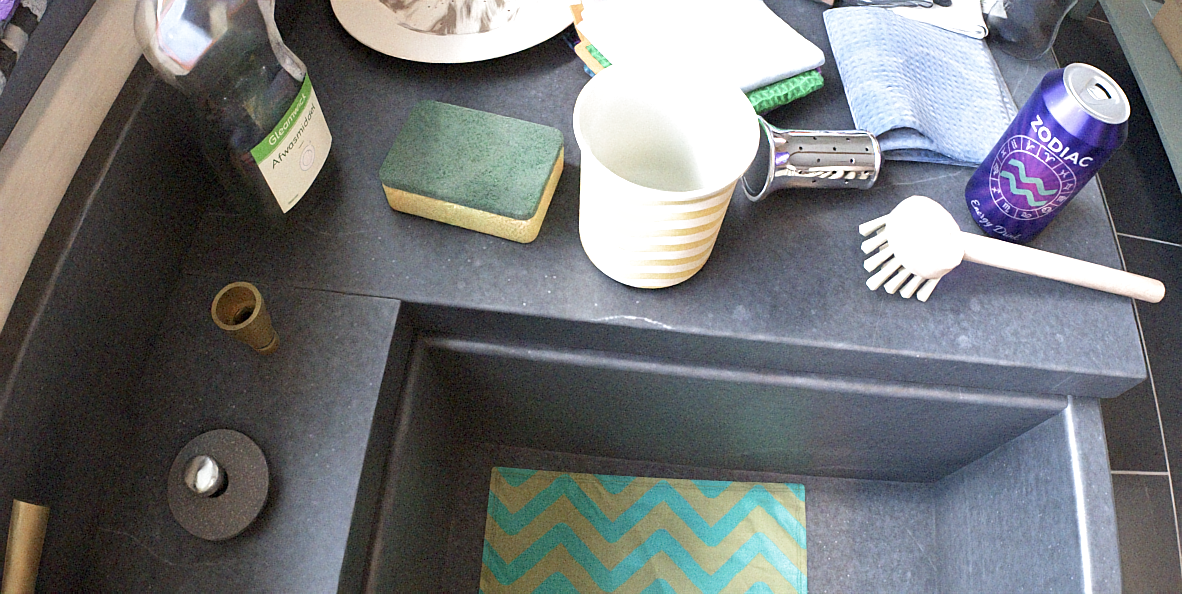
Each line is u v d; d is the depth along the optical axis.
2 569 0.252
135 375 0.359
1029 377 0.405
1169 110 1.575
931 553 0.576
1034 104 0.359
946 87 0.486
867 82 0.466
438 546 0.532
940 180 0.454
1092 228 0.443
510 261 0.412
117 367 0.342
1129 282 0.402
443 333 0.435
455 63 0.485
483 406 0.524
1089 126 0.332
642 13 0.474
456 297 0.400
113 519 0.330
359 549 0.356
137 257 0.352
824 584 0.564
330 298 0.397
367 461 0.361
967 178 0.456
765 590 0.560
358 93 0.470
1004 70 0.512
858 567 0.570
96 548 0.322
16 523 0.214
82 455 0.314
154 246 0.367
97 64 0.318
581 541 0.576
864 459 0.553
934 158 0.458
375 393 0.372
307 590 0.322
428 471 0.475
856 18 0.500
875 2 0.528
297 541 0.333
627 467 0.608
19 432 0.267
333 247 0.413
